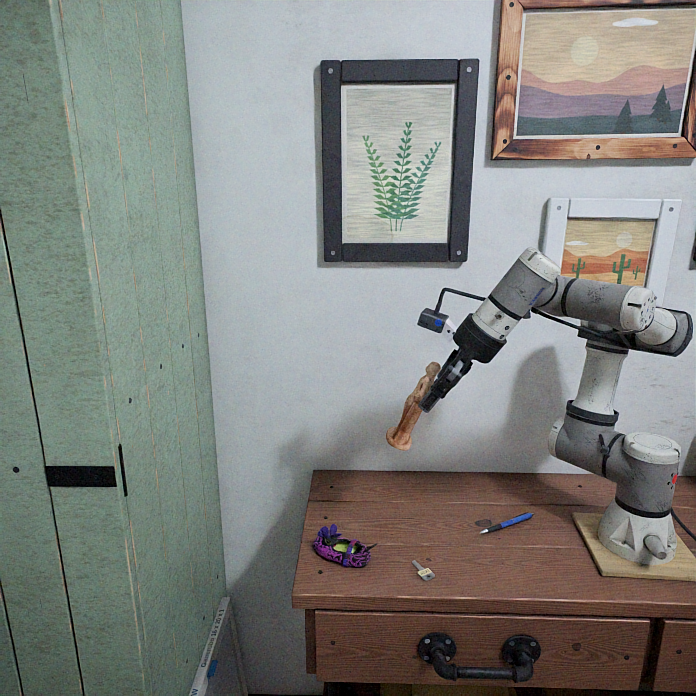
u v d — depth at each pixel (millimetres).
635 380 1253
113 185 773
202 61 1084
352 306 1218
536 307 897
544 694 1348
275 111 1106
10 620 875
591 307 847
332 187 1127
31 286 719
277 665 1512
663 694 1414
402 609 944
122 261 803
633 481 994
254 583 1437
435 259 1165
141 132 869
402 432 986
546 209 1149
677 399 1264
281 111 1106
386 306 1216
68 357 746
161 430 963
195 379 1154
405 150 1114
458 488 1256
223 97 1101
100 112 735
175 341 1031
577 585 964
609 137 1099
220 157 1134
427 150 1113
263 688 1536
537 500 1212
